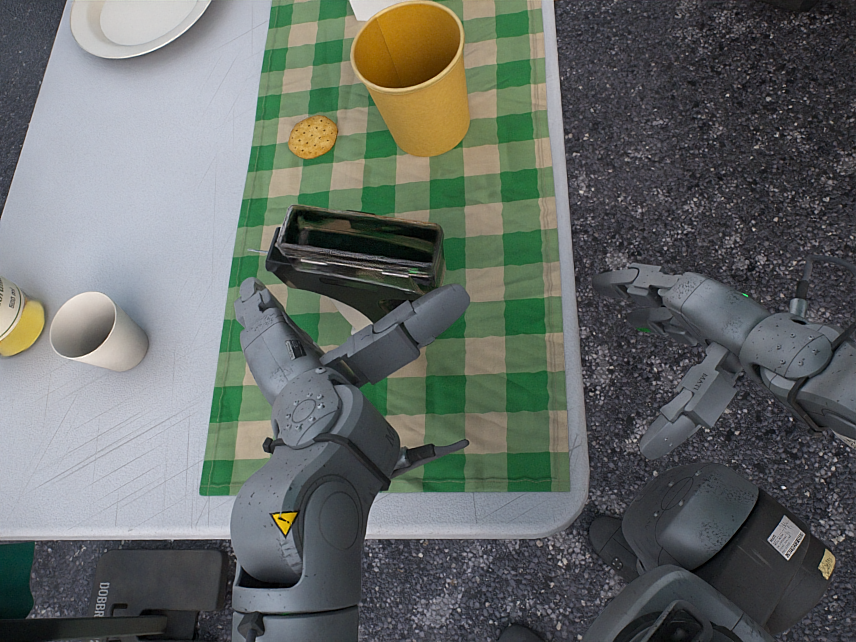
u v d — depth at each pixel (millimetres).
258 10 772
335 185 651
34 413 621
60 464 595
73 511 574
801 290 470
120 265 668
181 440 580
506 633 1123
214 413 582
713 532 498
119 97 762
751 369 461
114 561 1291
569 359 538
